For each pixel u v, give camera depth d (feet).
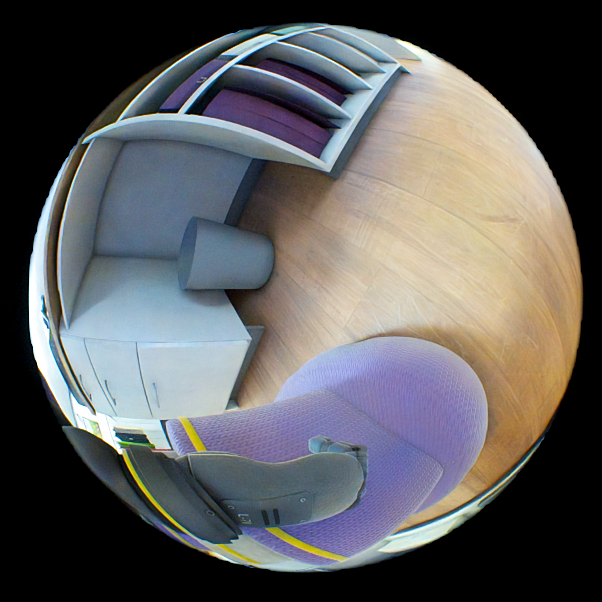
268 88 1.074
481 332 1.042
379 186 1.634
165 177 2.145
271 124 1.254
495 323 0.959
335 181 1.981
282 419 0.863
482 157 0.832
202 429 0.649
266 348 2.664
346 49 0.520
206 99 1.329
